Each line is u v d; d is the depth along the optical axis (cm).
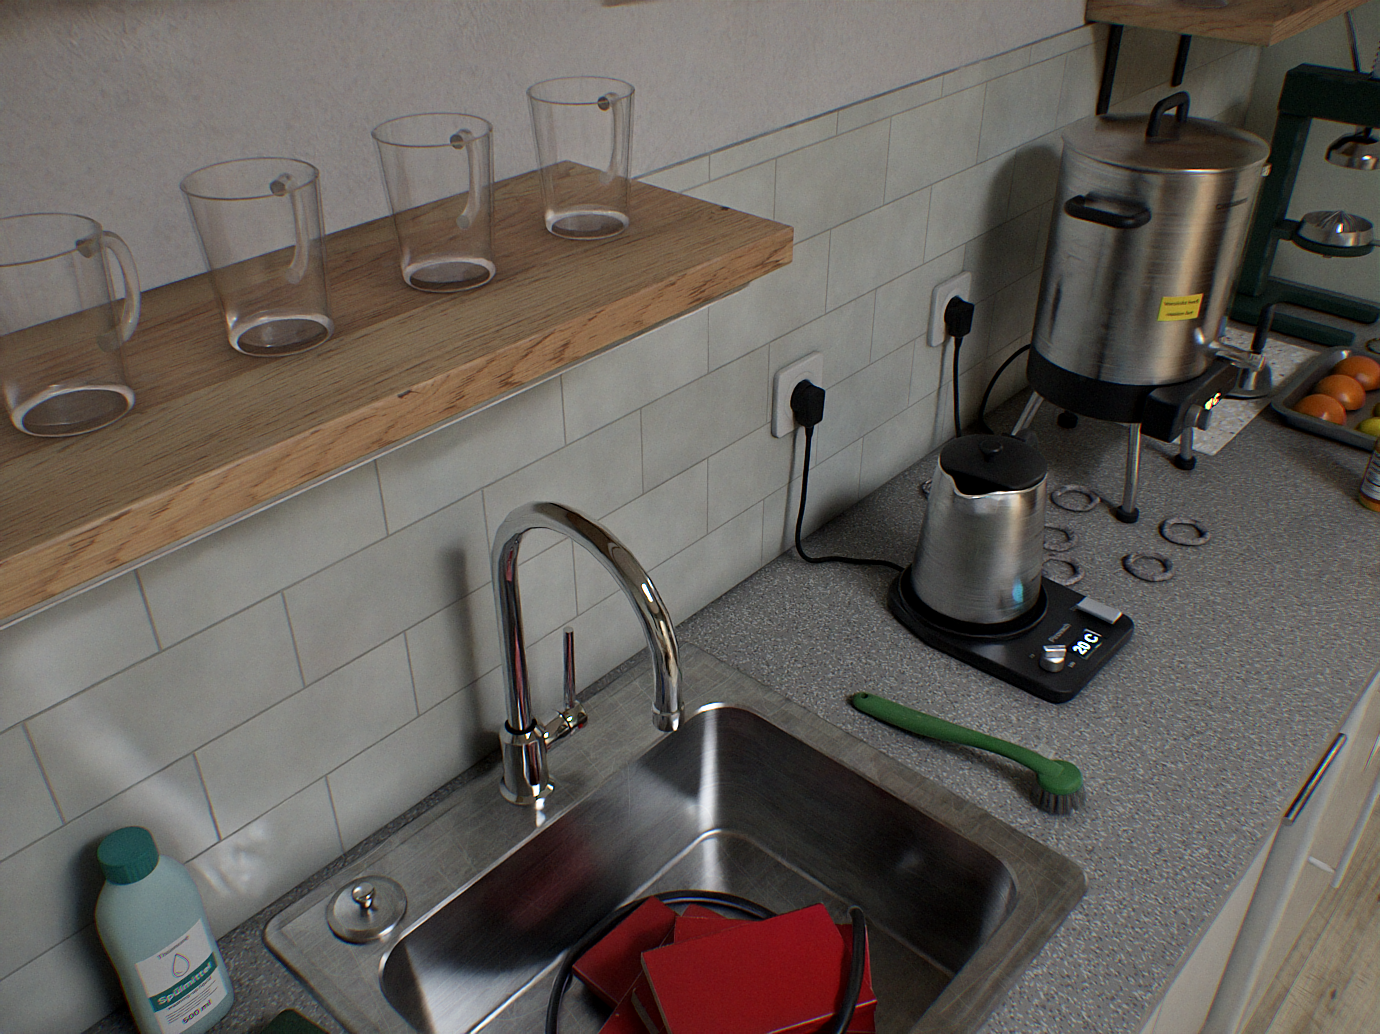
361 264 81.6
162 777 92.5
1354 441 171.0
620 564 90.0
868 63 127.5
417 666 109.0
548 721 115.6
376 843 112.1
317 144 83.5
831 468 151.7
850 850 124.1
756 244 84.8
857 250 137.6
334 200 86.1
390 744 110.2
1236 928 164.0
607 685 129.8
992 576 130.2
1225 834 112.6
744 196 118.9
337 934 103.1
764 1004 104.4
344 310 75.2
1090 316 146.0
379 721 108.0
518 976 117.7
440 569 106.6
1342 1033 194.9
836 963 108.1
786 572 147.3
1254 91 213.9
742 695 128.5
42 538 54.4
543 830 113.5
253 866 103.1
